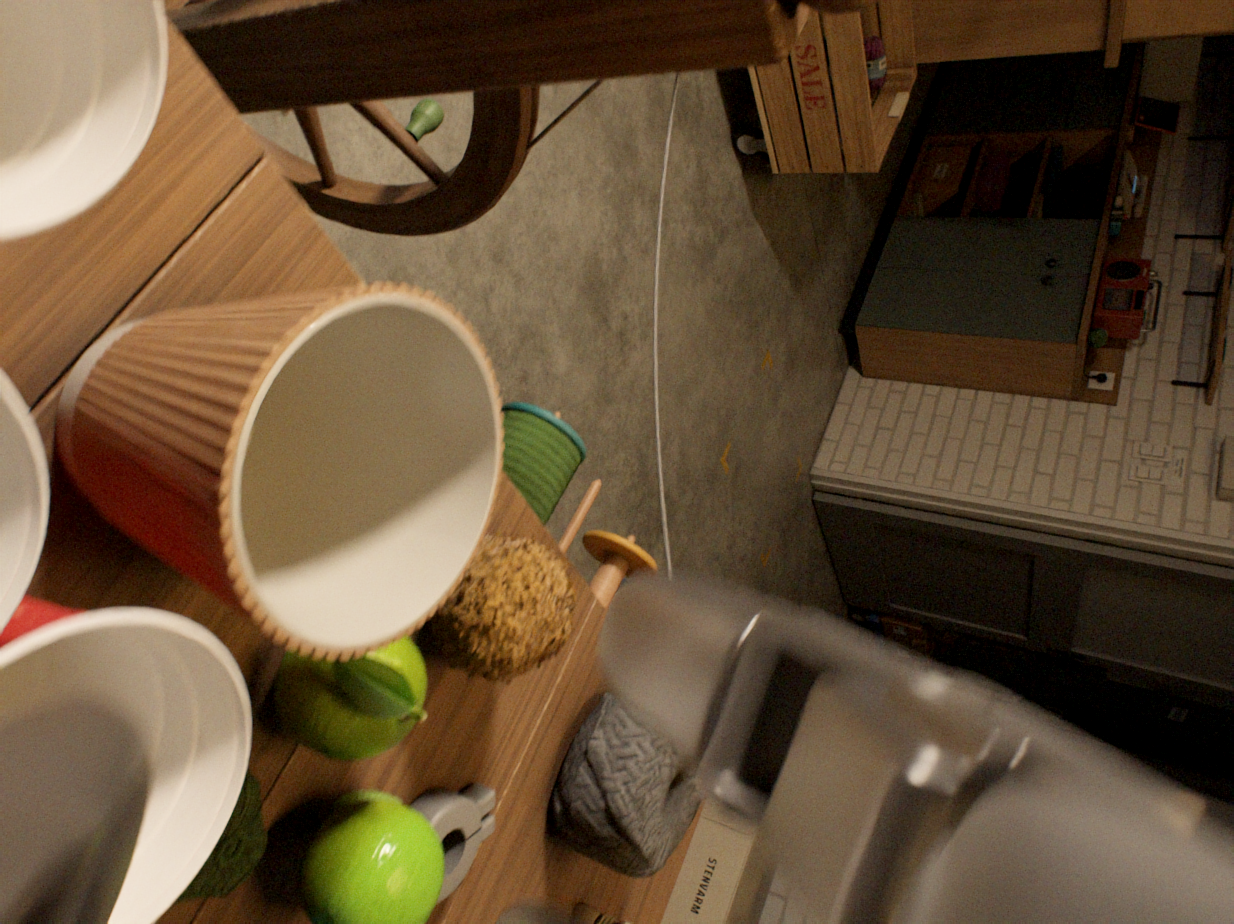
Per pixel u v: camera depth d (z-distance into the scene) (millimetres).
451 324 245
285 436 311
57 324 257
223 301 303
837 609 4173
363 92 547
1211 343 3147
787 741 110
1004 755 71
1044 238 3292
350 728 318
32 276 249
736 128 2369
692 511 2502
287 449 310
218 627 322
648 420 2181
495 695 486
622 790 524
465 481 277
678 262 2192
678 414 2325
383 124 718
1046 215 3638
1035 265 3227
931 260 3432
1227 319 3051
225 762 208
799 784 87
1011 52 2277
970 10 2234
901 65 2341
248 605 200
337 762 386
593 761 540
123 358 243
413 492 284
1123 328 3111
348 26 505
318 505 295
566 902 599
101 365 249
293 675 325
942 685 94
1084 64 3825
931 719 79
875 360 3503
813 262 3093
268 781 354
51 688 236
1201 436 2945
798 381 3146
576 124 1722
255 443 317
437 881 350
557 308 1764
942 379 3420
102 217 263
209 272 297
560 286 1761
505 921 131
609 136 1832
